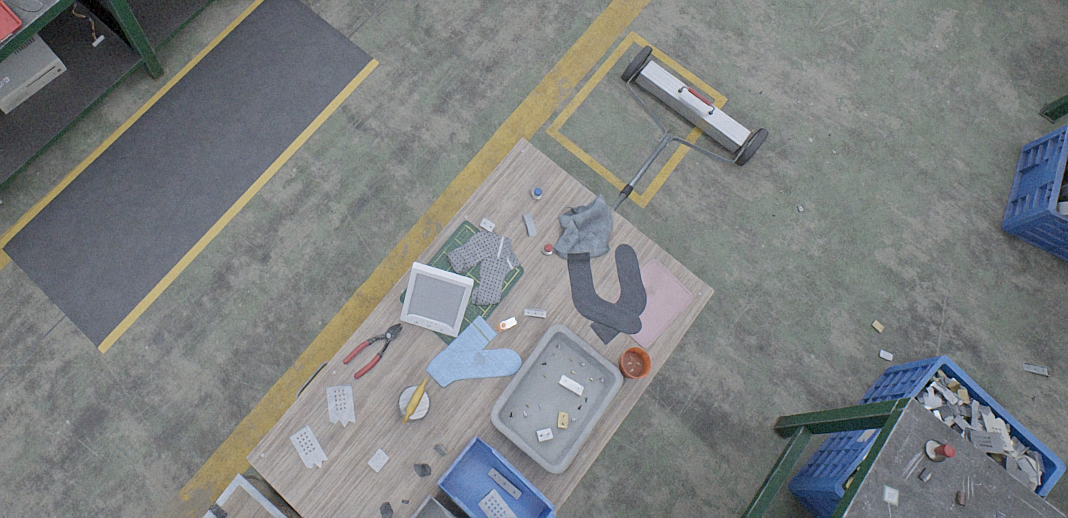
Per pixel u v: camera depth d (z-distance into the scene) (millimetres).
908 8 3850
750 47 3758
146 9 3564
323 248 3361
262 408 3110
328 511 2251
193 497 2982
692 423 3099
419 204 3440
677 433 3084
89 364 3170
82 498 2976
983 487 2233
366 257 3347
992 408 2799
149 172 3479
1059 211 3186
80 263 3320
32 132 3326
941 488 2229
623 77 3595
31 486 2990
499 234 2571
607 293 2500
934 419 2300
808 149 3556
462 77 3683
